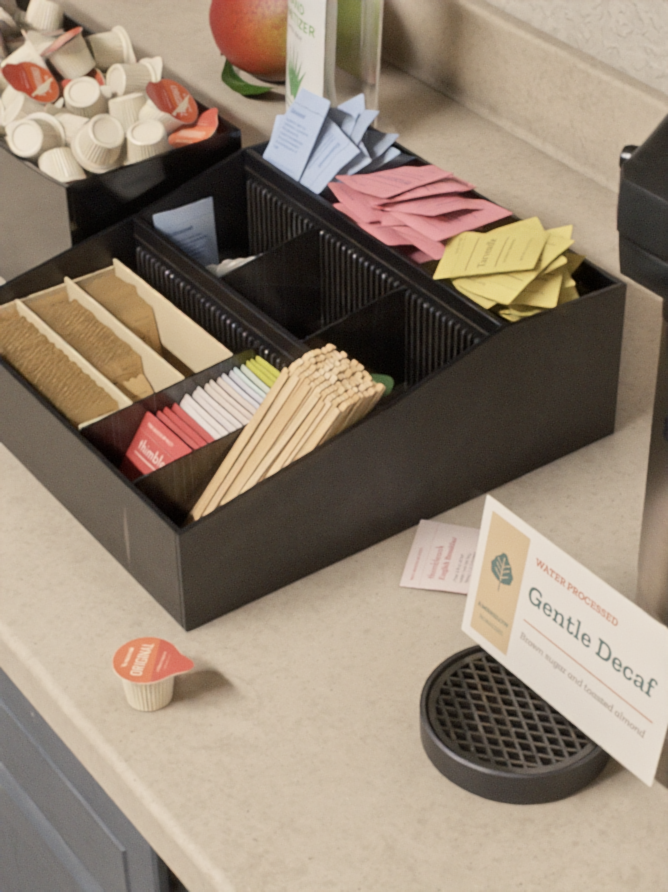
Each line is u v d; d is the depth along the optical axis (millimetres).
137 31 1758
